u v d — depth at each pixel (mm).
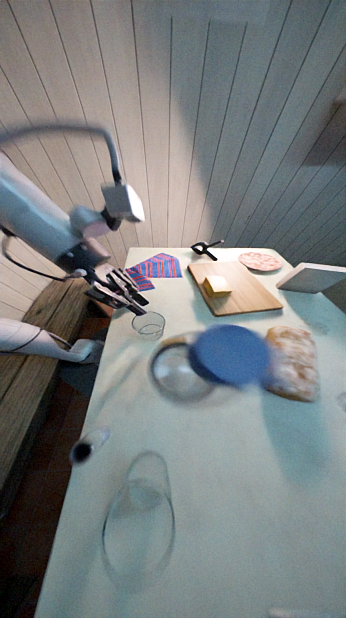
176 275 567
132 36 417
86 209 133
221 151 639
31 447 611
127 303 211
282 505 211
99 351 565
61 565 176
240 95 512
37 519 593
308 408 291
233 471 231
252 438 258
